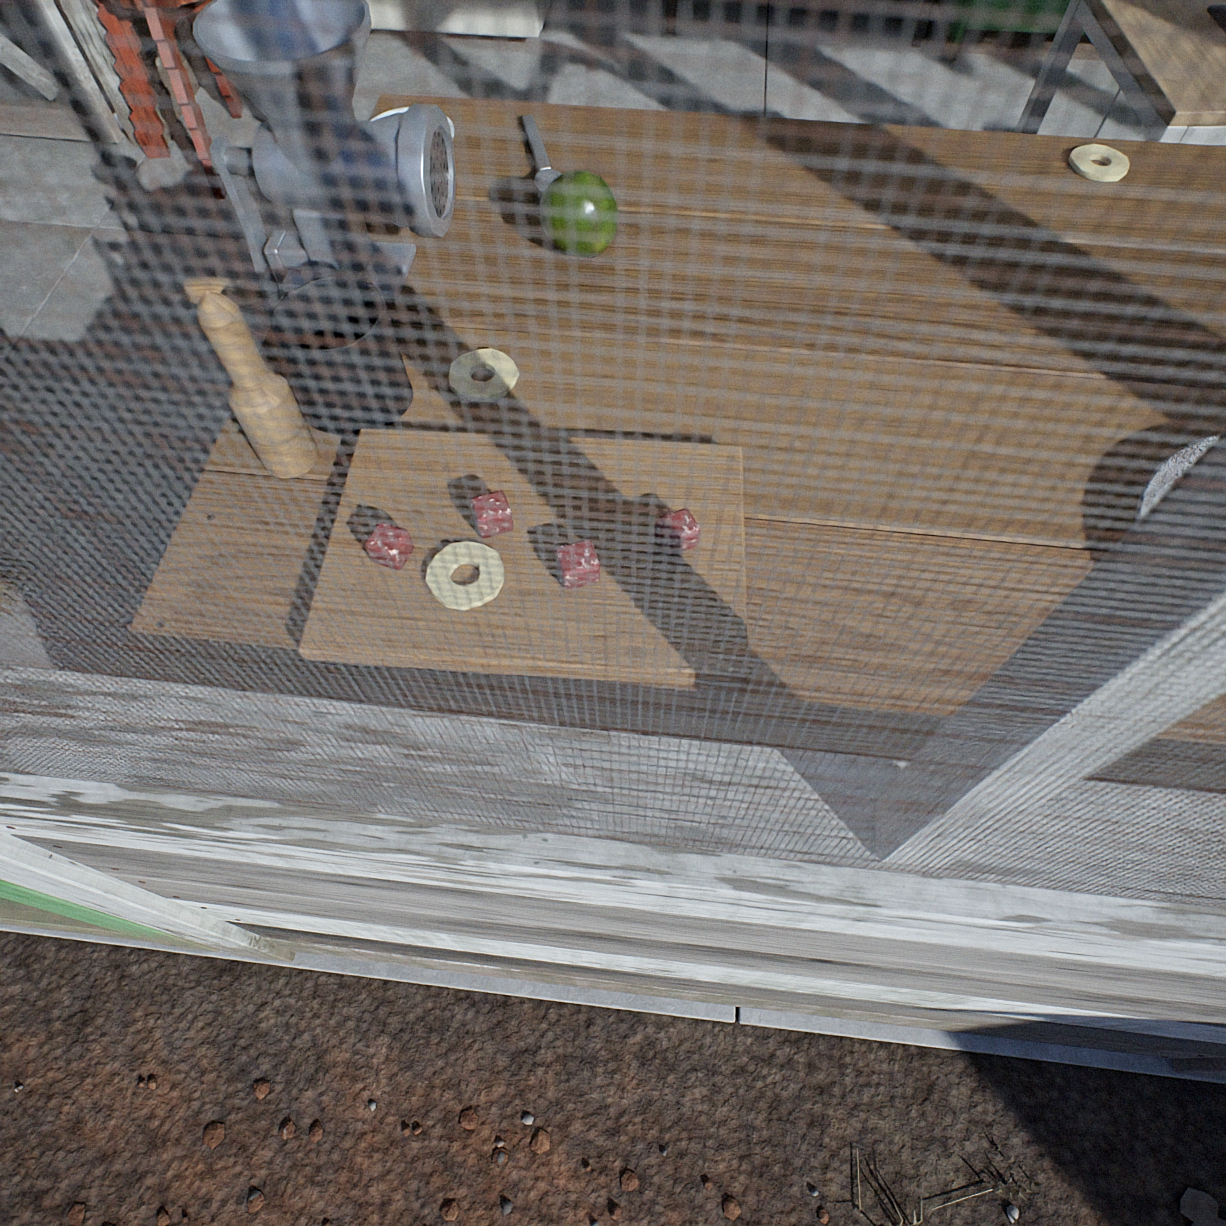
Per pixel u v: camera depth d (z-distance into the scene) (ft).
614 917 2.150
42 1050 3.947
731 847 1.528
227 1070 3.907
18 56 6.983
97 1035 3.983
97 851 2.187
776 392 2.284
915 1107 3.842
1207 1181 3.696
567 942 2.666
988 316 0.450
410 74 8.392
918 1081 3.896
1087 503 2.091
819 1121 3.810
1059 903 1.477
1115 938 1.453
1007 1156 3.743
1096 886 1.444
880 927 1.874
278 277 2.531
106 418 5.989
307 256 2.451
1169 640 0.719
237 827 1.545
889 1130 3.793
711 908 1.896
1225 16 3.241
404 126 0.394
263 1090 3.847
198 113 6.882
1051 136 2.925
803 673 1.848
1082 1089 3.880
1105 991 2.324
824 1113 3.827
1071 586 1.966
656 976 3.245
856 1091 3.875
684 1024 4.019
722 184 2.775
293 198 2.220
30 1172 3.702
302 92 1.919
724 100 8.146
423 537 1.955
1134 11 3.295
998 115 8.018
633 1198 3.657
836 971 2.561
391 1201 3.648
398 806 1.566
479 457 2.079
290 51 2.102
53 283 0.499
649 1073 3.911
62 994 4.079
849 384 2.301
